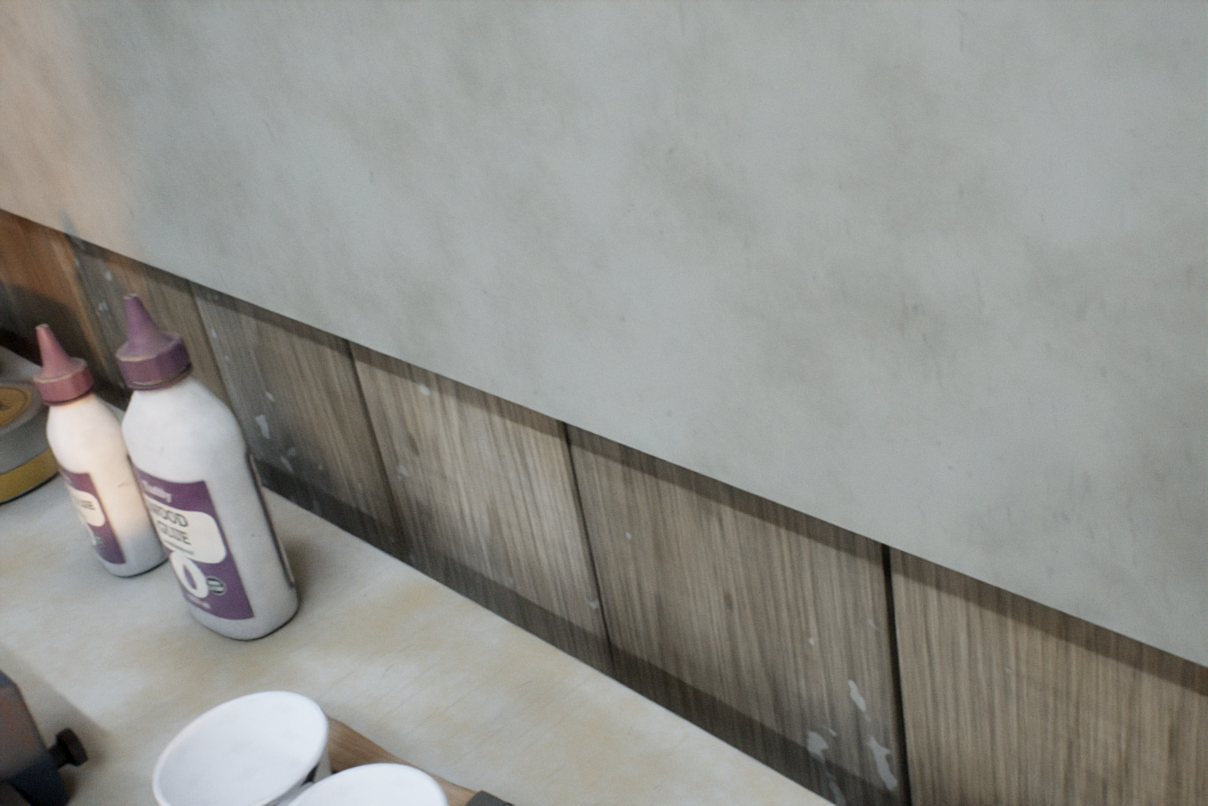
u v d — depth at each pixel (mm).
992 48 397
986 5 392
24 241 1173
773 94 464
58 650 804
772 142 474
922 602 555
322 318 790
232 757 618
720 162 496
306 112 696
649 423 602
